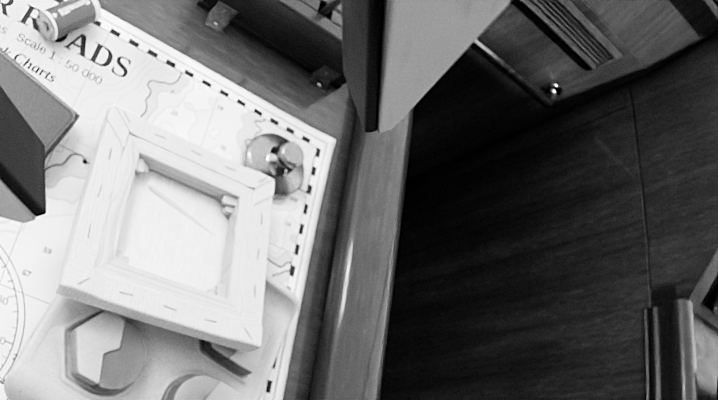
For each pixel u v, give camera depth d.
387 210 0.596
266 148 0.540
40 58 0.435
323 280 0.559
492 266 1.455
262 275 0.463
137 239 0.420
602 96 1.378
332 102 0.632
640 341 1.071
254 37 0.585
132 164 0.422
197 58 0.536
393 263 0.585
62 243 0.413
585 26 1.182
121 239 0.411
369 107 0.085
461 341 1.435
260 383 0.464
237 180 0.485
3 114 0.075
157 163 0.443
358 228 0.568
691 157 1.129
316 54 0.597
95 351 0.371
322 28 0.564
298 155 0.532
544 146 1.474
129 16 0.500
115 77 0.476
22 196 0.078
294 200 0.564
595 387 1.107
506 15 1.211
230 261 0.452
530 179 1.469
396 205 0.607
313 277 0.553
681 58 1.232
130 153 0.425
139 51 0.498
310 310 0.541
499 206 1.518
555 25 1.200
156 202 0.444
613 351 1.109
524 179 1.485
